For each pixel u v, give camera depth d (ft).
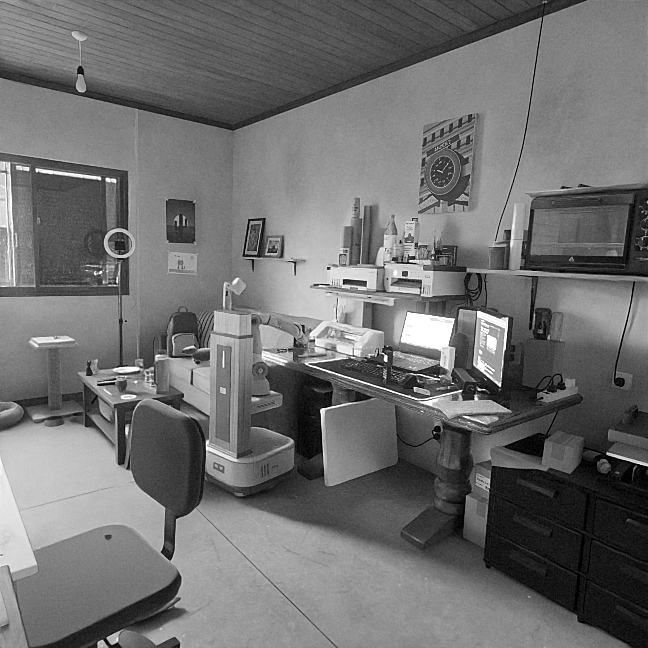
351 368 8.760
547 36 8.136
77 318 14.080
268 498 9.060
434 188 9.938
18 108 12.584
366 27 9.143
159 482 4.738
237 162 16.304
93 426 12.388
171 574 4.470
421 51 10.069
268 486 9.223
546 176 8.255
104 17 9.205
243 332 8.712
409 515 8.664
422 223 10.356
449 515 8.054
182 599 6.333
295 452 11.254
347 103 11.986
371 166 11.452
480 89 9.141
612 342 7.580
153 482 4.823
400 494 9.432
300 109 13.471
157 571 4.485
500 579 7.007
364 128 11.571
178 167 15.393
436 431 10.075
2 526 3.358
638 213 6.186
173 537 4.980
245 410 8.907
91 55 11.024
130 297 14.953
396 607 6.348
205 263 16.375
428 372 8.934
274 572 6.946
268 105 14.064
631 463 6.330
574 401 7.598
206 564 7.063
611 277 6.073
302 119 13.424
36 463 10.141
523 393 7.727
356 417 10.072
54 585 4.219
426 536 7.665
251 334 8.865
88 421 12.343
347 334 11.004
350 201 12.075
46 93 12.928
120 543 4.877
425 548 7.586
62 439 11.466
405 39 9.567
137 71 11.869
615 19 7.343
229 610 6.171
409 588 6.727
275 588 6.613
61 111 13.192
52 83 12.921
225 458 8.949
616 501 5.762
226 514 8.442
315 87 12.432
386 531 8.119
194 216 15.917
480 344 8.226
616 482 5.910
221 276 16.810
